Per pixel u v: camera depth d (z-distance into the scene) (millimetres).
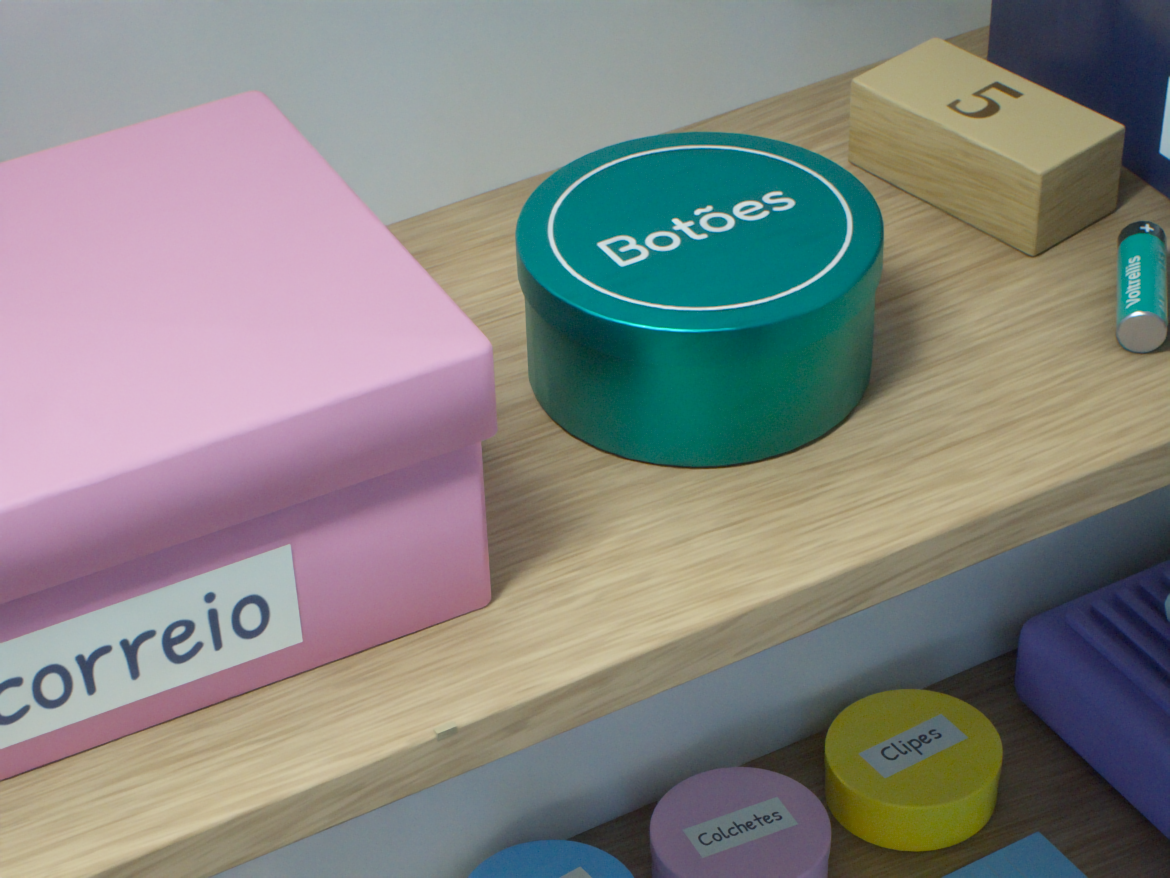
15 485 653
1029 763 1126
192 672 709
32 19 781
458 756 718
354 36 837
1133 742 1076
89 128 811
